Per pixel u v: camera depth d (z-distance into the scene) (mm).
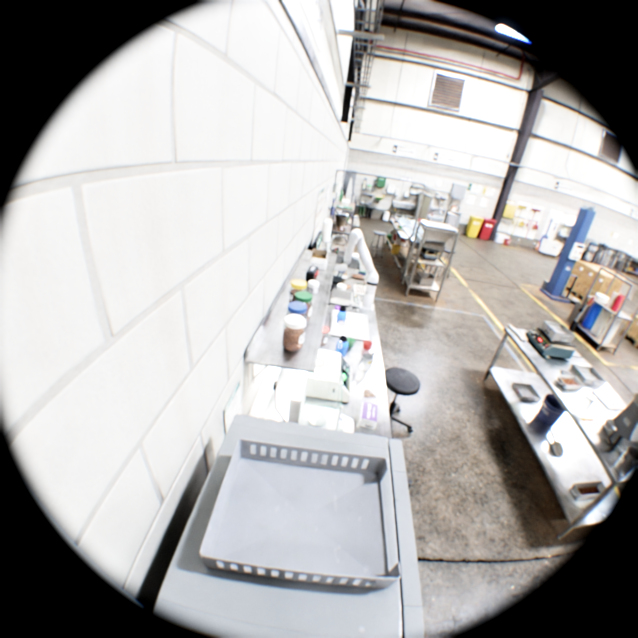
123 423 428
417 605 463
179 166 473
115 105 299
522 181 11590
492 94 10185
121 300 389
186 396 646
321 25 1369
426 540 1884
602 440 1830
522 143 10401
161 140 406
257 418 804
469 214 12482
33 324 255
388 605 460
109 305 367
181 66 400
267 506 596
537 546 1846
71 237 288
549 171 11254
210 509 575
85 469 347
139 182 381
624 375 4102
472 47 9440
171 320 538
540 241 12614
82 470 341
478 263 8612
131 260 397
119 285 380
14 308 230
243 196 806
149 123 370
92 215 311
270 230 1173
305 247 2358
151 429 515
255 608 433
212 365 780
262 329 1271
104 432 384
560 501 1994
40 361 269
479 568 1723
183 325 588
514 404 2947
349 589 480
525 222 12372
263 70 749
